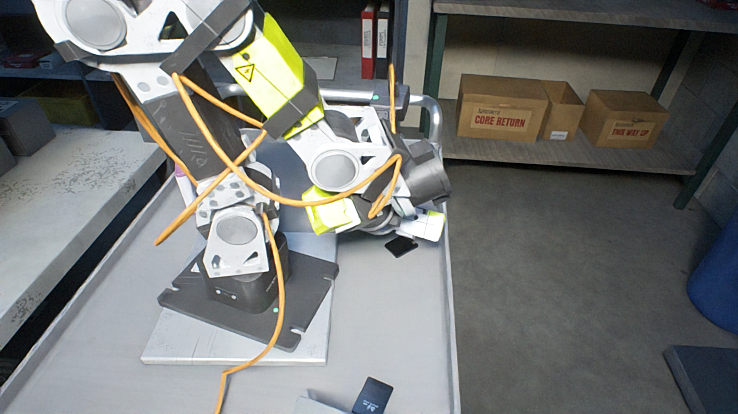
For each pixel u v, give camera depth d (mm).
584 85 2314
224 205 361
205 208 370
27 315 459
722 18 1465
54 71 1965
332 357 436
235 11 257
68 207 566
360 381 416
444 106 2316
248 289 422
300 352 426
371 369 427
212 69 2020
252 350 425
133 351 433
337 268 506
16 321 445
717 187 1940
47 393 393
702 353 1298
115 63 277
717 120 1966
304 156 353
